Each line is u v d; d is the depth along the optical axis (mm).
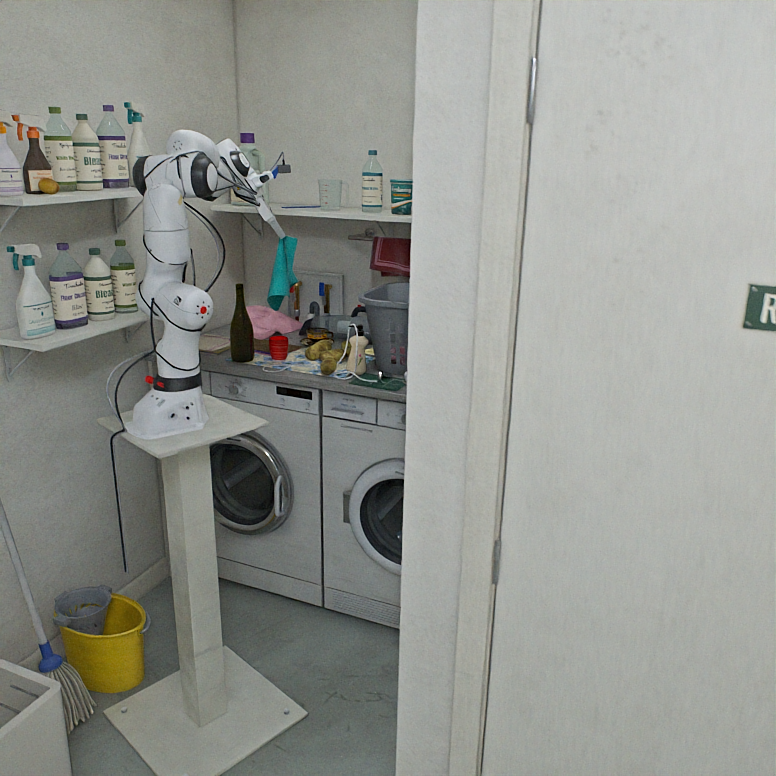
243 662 2584
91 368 2551
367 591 2781
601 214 1092
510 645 1379
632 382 1146
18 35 2099
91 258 2275
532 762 1437
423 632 1451
